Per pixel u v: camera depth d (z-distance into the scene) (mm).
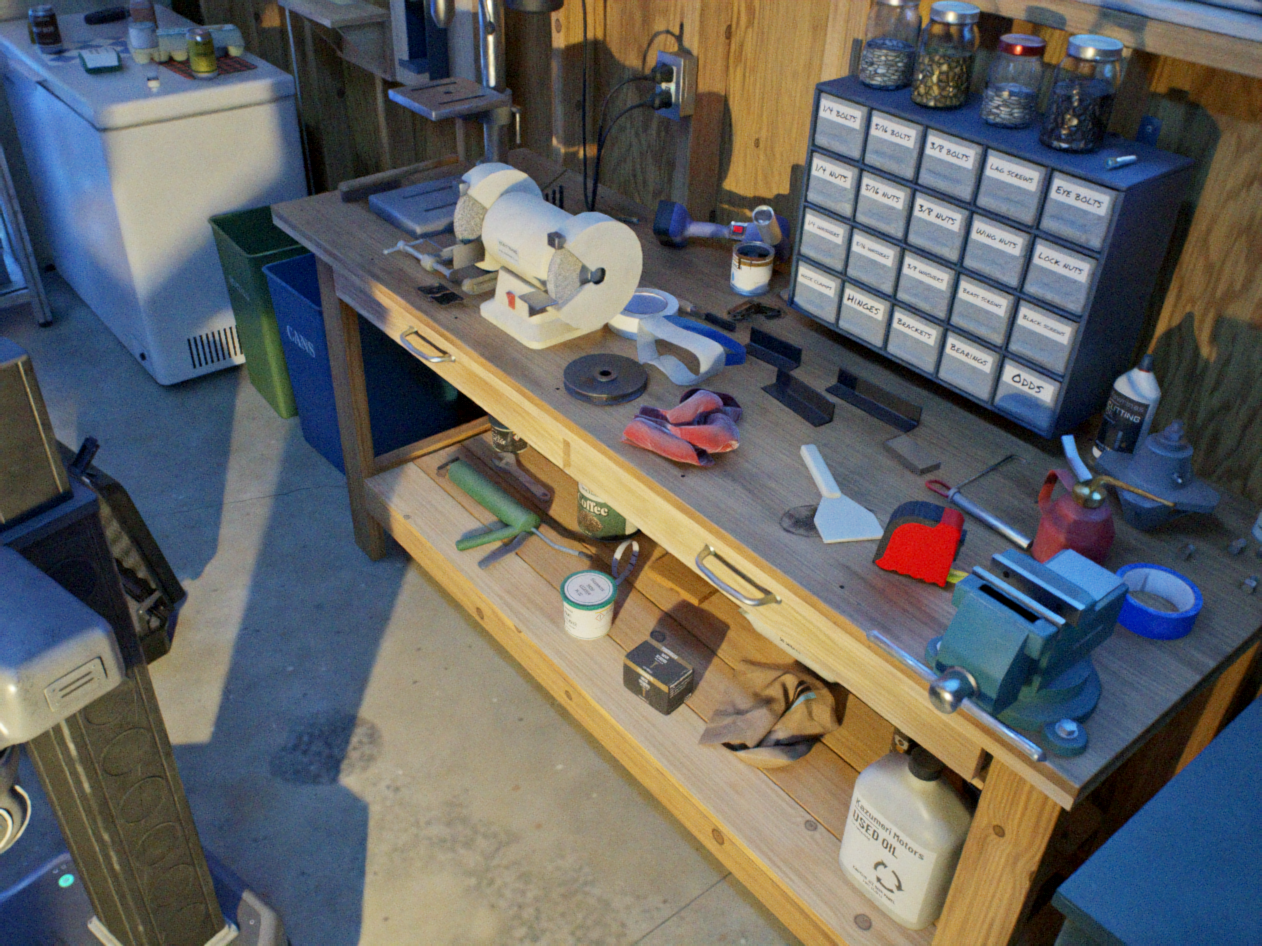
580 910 1942
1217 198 1487
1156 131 1423
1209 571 1370
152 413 3198
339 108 3373
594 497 2332
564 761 2210
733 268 1949
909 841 1568
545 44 2511
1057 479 1402
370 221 2170
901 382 1725
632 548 2376
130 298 3157
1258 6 1322
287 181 3187
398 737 2247
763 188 2136
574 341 1798
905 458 1532
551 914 1934
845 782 1881
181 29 3130
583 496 2356
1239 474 1596
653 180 2383
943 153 1492
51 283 3852
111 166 2869
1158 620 1251
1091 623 1131
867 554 1375
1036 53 1419
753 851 1763
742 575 1500
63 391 3279
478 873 1996
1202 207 1506
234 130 3021
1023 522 1439
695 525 1448
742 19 2029
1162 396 1647
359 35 2810
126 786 1345
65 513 1135
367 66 2971
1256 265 1478
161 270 3073
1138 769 1717
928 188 1536
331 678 2373
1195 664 1235
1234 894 998
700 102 2092
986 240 1487
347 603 2567
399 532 2479
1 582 1039
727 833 1802
